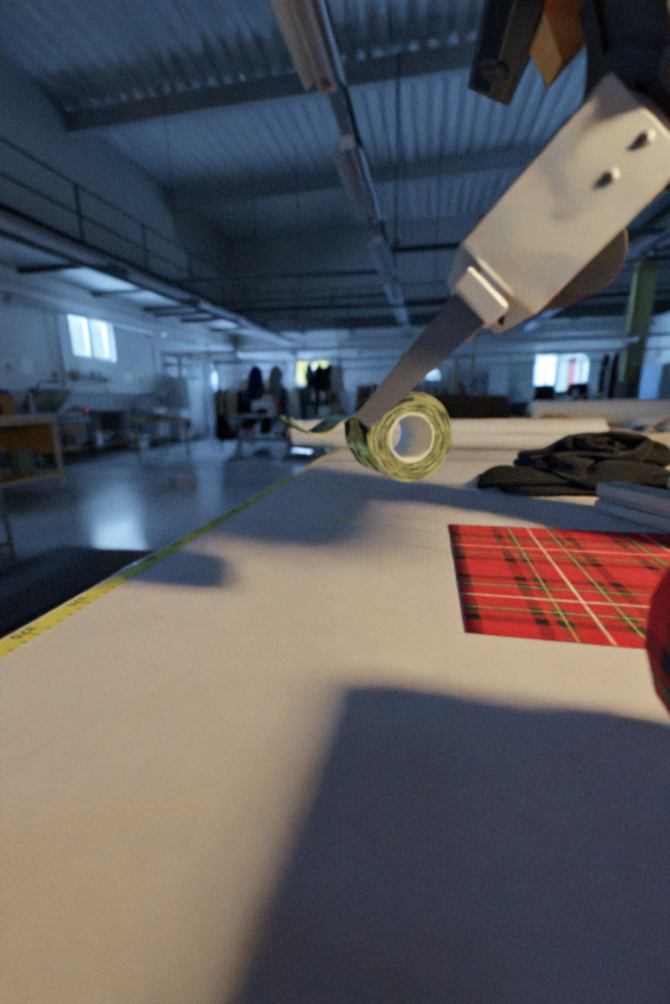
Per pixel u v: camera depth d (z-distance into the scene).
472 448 1.328
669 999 0.119
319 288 15.072
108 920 0.139
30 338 7.868
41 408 7.883
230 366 15.832
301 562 0.438
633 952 0.129
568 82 8.067
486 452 1.270
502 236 0.208
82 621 0.328
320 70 2.485
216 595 0.367
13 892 0.147
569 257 0.206
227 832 0.166
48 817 0.174
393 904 0.142
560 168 0.197
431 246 5.756
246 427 8.472
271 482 5.692
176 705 0.236
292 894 0.145
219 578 0.402
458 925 0.136
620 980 0.123
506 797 0.179
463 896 0.144
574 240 0.204
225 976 0.125
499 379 13.987
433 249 5.758
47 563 2.931
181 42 7.010
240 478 6.016
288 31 2.182
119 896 0.146
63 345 8.579
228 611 0.339
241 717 0.226
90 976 0.126
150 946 0.132
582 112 0.191
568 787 0.183
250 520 0.594
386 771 0.192
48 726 0.222
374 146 9.925
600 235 0.201
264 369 16.123
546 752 0.201
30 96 7.729
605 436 0.766
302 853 0.158
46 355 8.206
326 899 0.144
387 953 0.130
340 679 0.255
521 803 0.176
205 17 6.564
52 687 0.252
